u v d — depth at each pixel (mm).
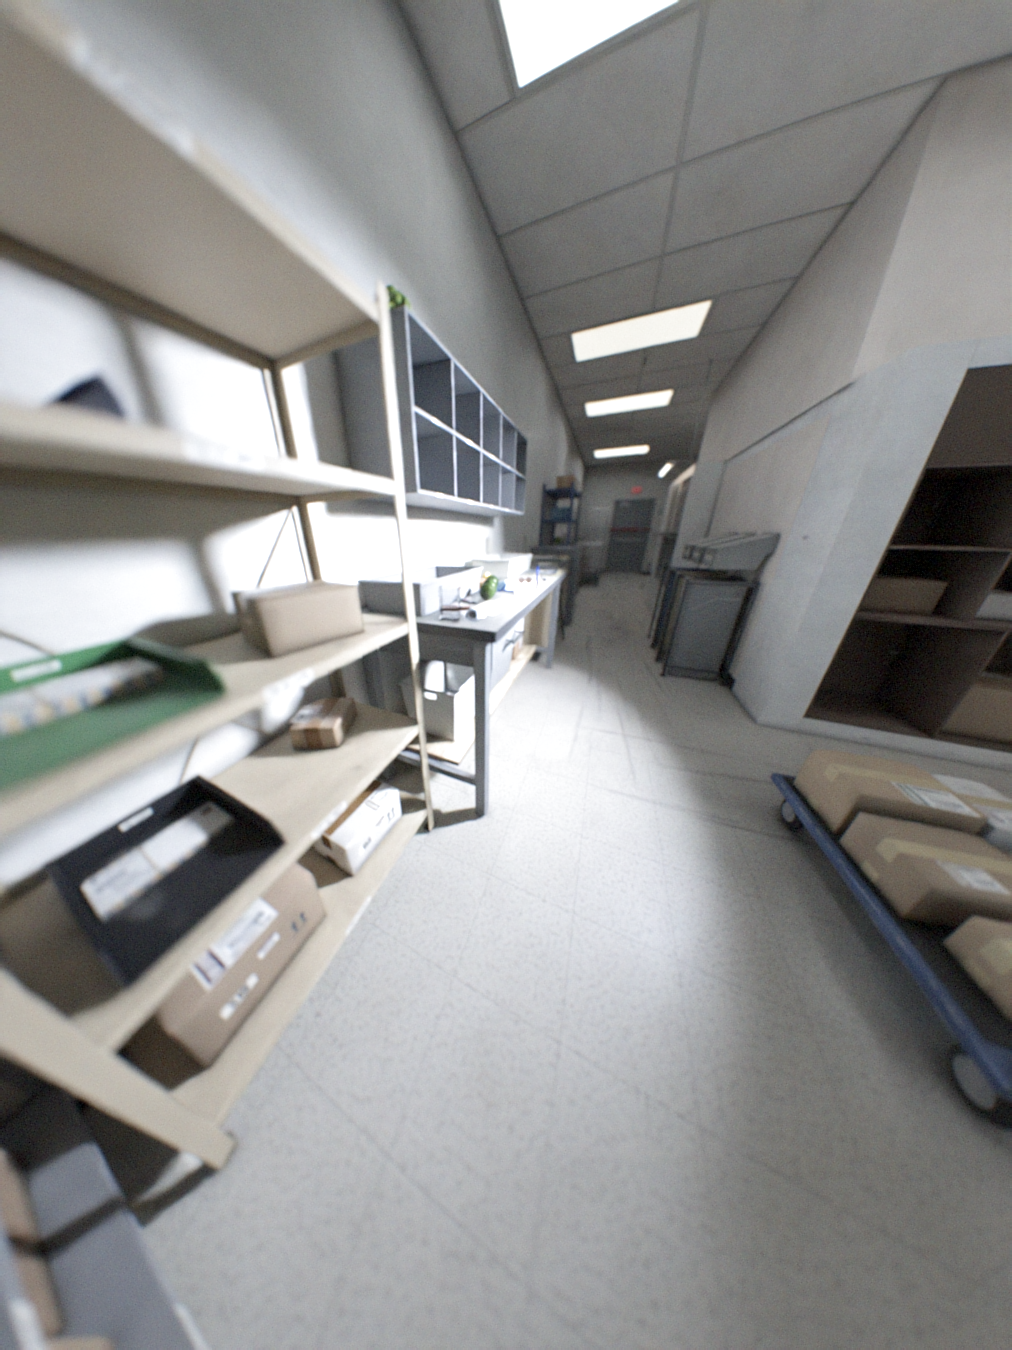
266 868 589
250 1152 577
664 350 3014
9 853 522
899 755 1612
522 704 2179
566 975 830
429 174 1219
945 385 1161
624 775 1526
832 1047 688
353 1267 476
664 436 5775
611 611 4715
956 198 1156
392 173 1050
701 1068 670
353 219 945
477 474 1473
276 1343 420
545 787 1462
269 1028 652
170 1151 575
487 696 1082
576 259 1984
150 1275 416
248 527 817
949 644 1554
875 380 1331
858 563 1460
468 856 1152
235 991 624
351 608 759
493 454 1674
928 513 1576
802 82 1118
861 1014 735
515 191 1564
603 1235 499
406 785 1486
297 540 954
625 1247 488
